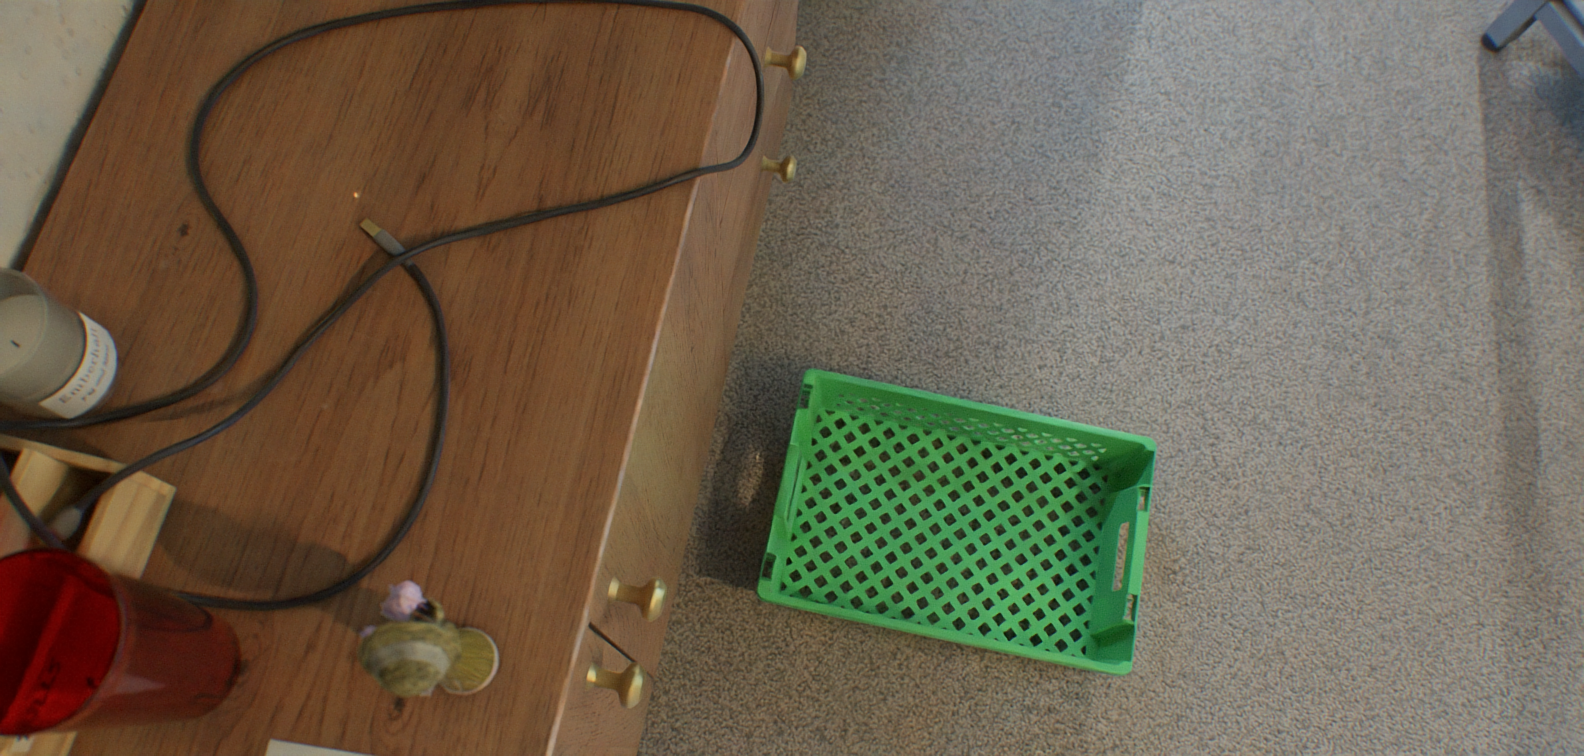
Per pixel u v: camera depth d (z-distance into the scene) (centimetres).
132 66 78.5
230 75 77.8
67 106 76.9
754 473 152.7
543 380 72.0
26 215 75.2
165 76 78.3
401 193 75.9
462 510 69.2
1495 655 147.6
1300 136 171.7
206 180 75.8
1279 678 146.0
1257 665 146.4
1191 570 150.2
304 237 74.7
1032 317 161.0
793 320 159.9
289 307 73.1
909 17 176.5
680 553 129.7
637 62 79.6
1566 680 146.8
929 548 150.2
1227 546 151.3
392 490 69.5
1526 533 153.0
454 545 68.5
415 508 68.6
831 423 153.9
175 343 72.1
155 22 79.6
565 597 67.7
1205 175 169.1
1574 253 166.7
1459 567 151.2
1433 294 164.0
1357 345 161.1
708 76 79.4
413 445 70.4
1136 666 146.0
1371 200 168.6
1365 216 167.7
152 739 64.5
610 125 78.0
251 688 65.6
